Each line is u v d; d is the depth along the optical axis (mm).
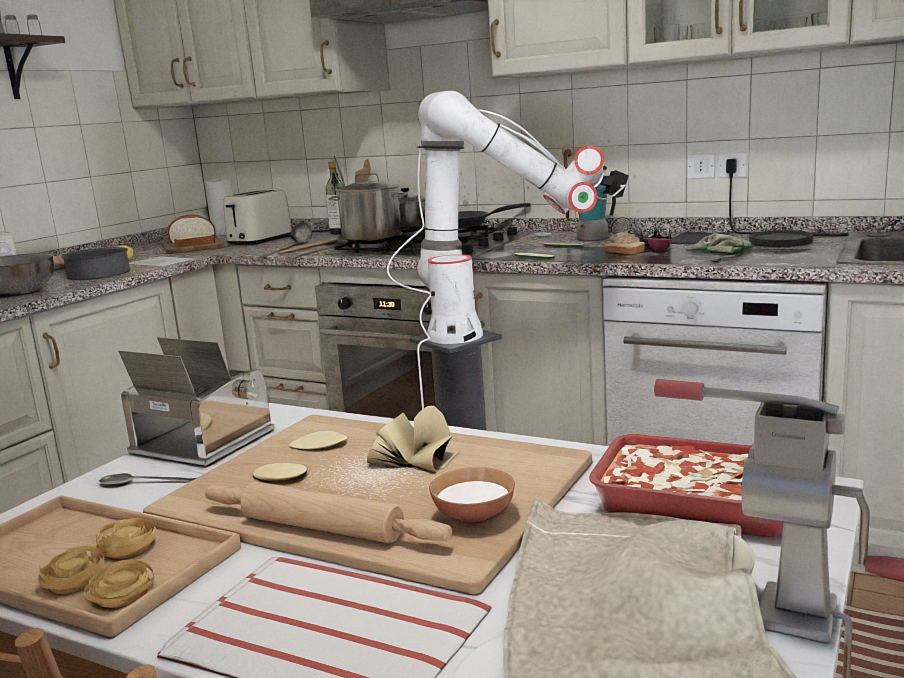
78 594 1180
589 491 1380
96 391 2788
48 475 2663
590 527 1258
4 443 2517
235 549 1268
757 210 2812
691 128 2840
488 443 1557
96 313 2776
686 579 1002
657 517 1253
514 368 2743
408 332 2846
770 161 2753
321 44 2986
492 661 960
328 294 2962
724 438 2432
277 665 993
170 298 3033
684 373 2435
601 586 1060
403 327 2850
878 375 2235
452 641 1015
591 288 2541
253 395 1659
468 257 2226
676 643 962
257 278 3153
